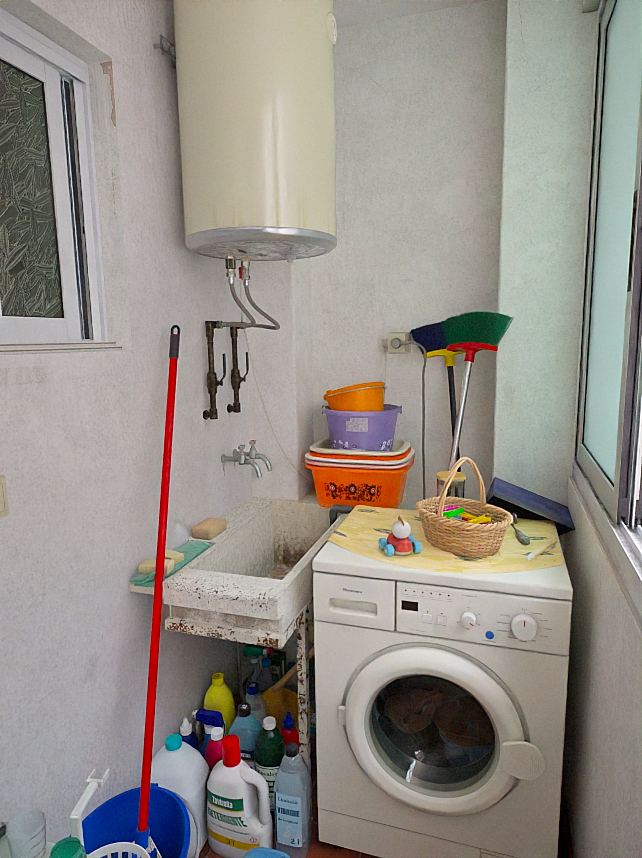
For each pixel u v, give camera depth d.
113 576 1.424
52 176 1.311
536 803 1.321
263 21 1.359
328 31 1.472
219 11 1.360
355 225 2.120
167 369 1.624
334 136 1.560
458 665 1.296
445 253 2.038
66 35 1.251
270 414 2.134
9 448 1.109
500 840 1.363
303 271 2.124
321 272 2.187
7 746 1.128
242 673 2.180
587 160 1.657
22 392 1.135
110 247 1.438
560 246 1.715
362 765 1.403
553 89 1.657
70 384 1.261
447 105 1.960
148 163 1.507
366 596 1.365
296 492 2.151
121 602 1.458
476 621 1.291
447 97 1.956
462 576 1.285
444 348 2.045
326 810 1.509
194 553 1.633
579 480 1.630
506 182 1.733
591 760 1.231
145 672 1.569
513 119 1.701
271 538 2.154
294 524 2.138
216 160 1.422
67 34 1.247
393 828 1.454
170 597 1.440
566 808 1.582
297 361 2.093
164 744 1.673
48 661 1.225
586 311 1.662
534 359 1.787
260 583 1.421
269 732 1.601
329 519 2.090
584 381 1.675
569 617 1.227
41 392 1.182
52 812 1.251
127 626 1.485
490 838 1.370
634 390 1.103
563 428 1.793
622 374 1.136
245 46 1.364
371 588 1.357
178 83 1.499
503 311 1.793
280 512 2.148
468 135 1.954
